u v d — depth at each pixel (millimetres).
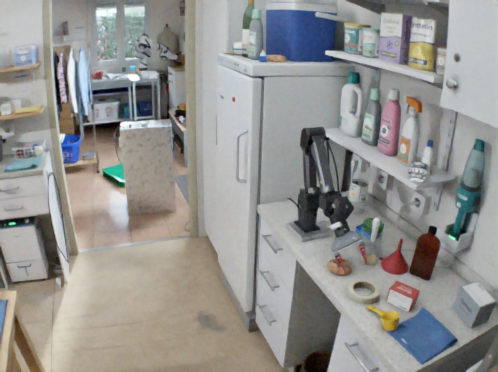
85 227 3353
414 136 1403
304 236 1633
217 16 2252
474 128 1275
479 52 957
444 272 1413
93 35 5706
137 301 2510
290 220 1793
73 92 3993
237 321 2386
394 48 1399
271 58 1770
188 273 2829
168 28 5912
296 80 1769
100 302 2468
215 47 2362
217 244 2890
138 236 3265
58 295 2484
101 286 2624
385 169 1449
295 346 1863
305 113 1853
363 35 1543
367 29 1503
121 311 2406
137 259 2957
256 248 2081
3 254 2403
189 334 2262
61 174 2674
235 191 2107
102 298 2507
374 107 1612
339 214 1403
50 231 2813
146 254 3026
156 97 5932
